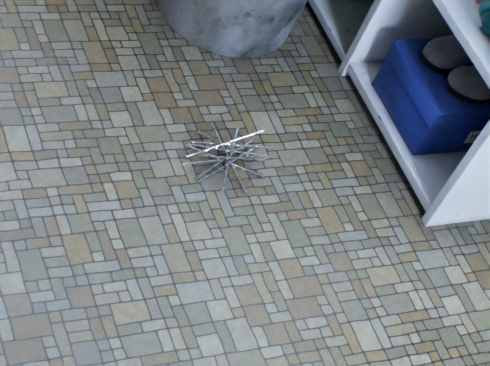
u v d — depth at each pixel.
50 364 1.654
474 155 1.951
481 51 1.937
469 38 1.951
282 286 1.891
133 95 2.076
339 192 2.081
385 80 2.210
